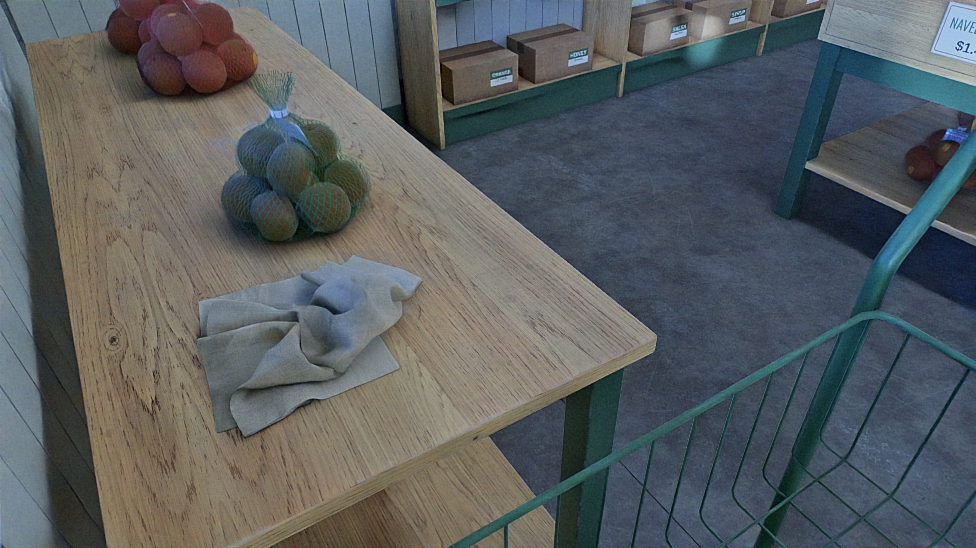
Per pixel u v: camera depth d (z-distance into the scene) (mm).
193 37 1171
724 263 2060
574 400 746
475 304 721
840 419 1562
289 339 633
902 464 1459
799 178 2143
